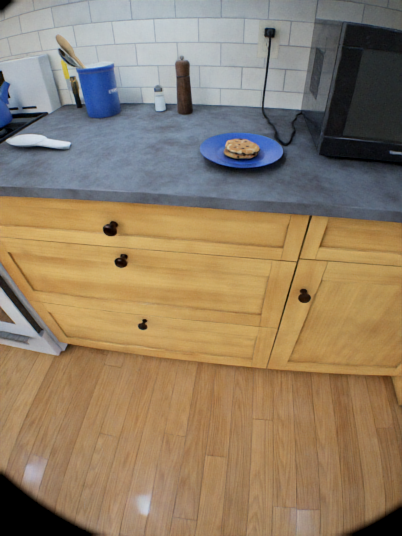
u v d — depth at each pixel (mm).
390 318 810
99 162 656
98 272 799
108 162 656
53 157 682
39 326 1047
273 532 755
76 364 1187
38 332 1041
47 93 955
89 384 1124
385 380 1146
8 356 1189
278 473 900
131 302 879
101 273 800
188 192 558
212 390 1125
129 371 1176
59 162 660
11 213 676
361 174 629
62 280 848
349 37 495
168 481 876
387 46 494
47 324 1052
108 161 660
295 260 674
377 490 831
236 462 928
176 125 846
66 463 892
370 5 743
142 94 1011
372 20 772
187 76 859
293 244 640
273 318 850
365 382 1143
